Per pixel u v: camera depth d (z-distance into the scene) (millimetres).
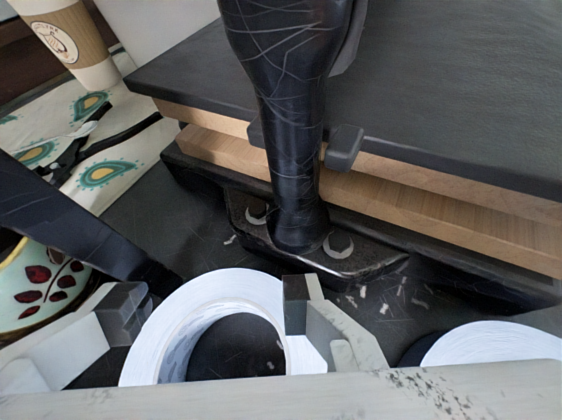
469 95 118
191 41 190
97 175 294
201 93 152
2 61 526
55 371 71
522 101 111
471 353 130
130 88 178
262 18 58
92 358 80
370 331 174
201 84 156
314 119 91
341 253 163
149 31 313
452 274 157
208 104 151
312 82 76
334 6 59
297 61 66
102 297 84
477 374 50
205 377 166
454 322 173
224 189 212
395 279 194
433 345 134
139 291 91
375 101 126
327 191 172
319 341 81
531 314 172
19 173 88
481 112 112
